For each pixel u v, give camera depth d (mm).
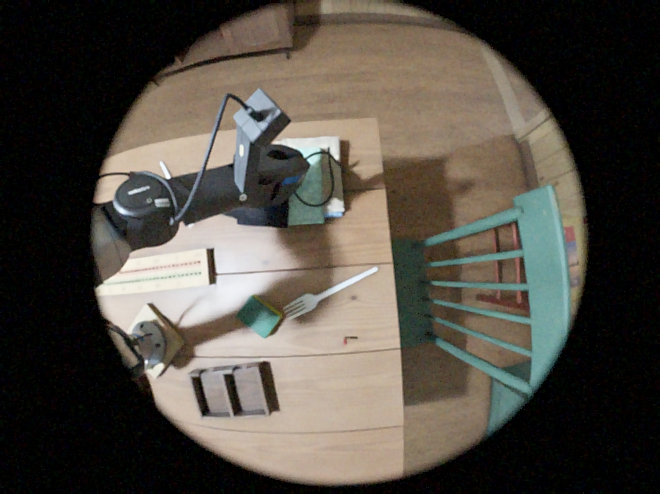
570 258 780
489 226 462
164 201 215
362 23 1446
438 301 670
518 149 1319
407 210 1262
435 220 1256
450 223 1254
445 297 1203
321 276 474
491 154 1311
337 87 1363
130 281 450
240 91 1361
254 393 437
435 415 1119
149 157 509
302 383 447
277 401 441
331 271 476
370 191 499
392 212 1261
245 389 438
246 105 177
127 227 196
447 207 1266
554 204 319
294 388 445
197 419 431
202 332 458
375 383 447
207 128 1327
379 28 1439
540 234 348
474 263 1226
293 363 452
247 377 441
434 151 1309
